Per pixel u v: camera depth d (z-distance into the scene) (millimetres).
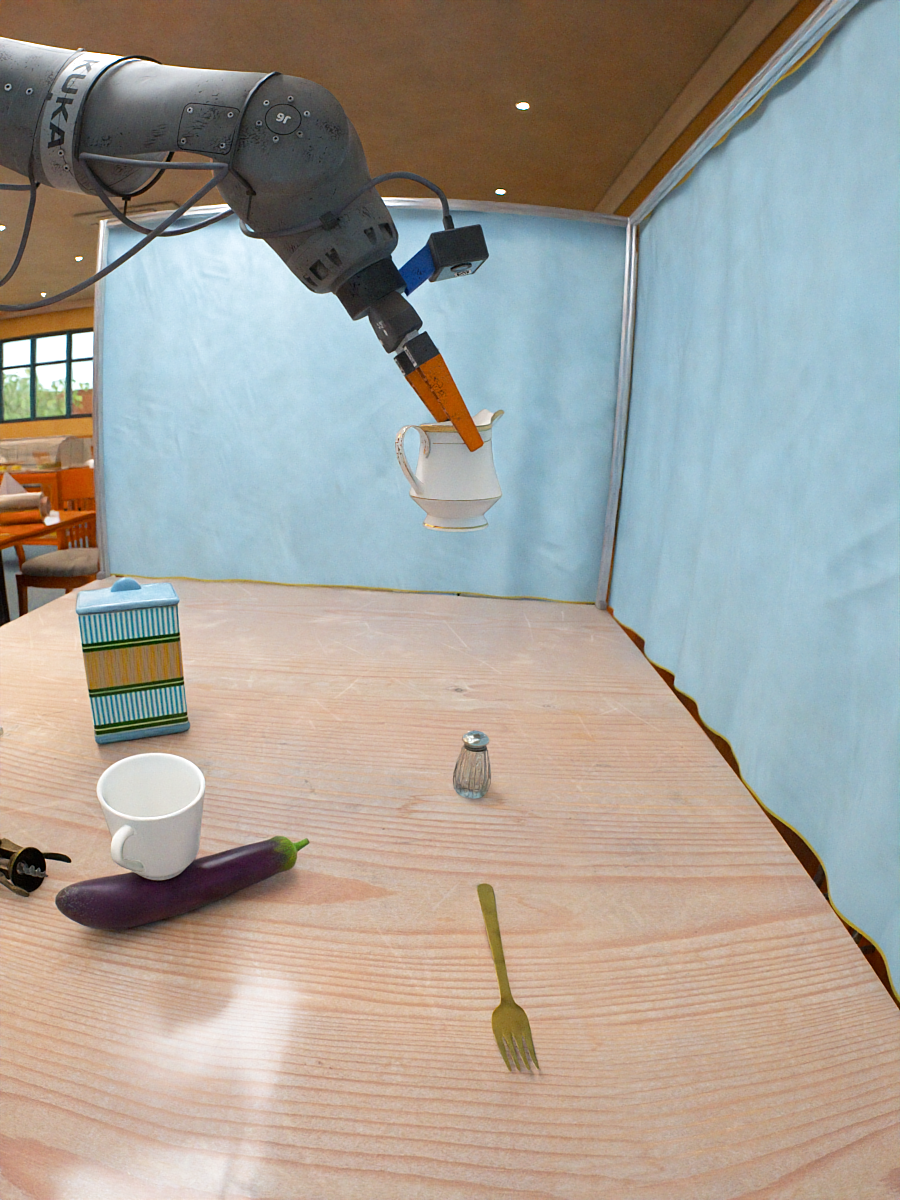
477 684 965
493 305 1277
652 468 1164
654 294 1098
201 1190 241
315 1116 300
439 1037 366
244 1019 366
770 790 631
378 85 2430
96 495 1413
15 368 7426
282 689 907
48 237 4364
